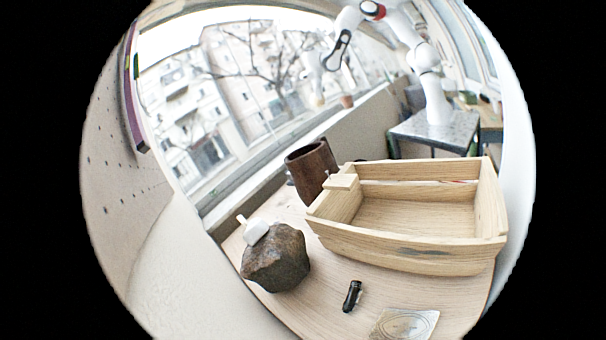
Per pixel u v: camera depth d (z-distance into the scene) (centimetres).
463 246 7.9
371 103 169.2
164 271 7.3
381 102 198.2
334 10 140.0
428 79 45.2
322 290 21.9
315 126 113.1
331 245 26.0
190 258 16.4
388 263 18.2
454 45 77.8
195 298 8.3
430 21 95.8
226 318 9.2
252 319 13.5
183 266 12.1
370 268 21.9
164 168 43.1
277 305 21.3
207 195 63.7
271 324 15.7
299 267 21.8
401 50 533.4
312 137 89.6
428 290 12.0
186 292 7.9
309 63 68.3
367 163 31.1
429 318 7.2
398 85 336.4
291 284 21.9
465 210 16.9
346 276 22.7
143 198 10.3
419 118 68.9
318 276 25.2
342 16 44.4
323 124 109.8
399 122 271.6
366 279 20.4
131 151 11.1
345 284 21.3
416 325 7.6
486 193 10.2
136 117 10.7
